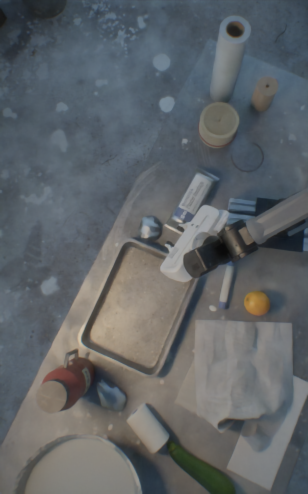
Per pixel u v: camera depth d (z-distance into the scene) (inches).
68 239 76.37
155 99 81.88
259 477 40.84
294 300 44.31
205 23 85.23
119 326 43.58
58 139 80.14
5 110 81.23
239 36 37.22
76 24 84.72
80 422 41.79
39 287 74.64
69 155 79.53
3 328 73.22
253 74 49.41
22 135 80.24
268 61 83.65
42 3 79.85
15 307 73.93
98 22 85.11
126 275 44.62
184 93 48.87
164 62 83.46
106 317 43.75
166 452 41.33
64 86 82.31
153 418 40.37
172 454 40.05
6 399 70.94
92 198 77.92
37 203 77.64
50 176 78.69
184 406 42.10
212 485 38.95
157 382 42.60
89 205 77.65
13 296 74.30
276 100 48.78
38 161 79.24
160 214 46.02
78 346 43.23
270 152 47.52
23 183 78.37
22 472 37.05
